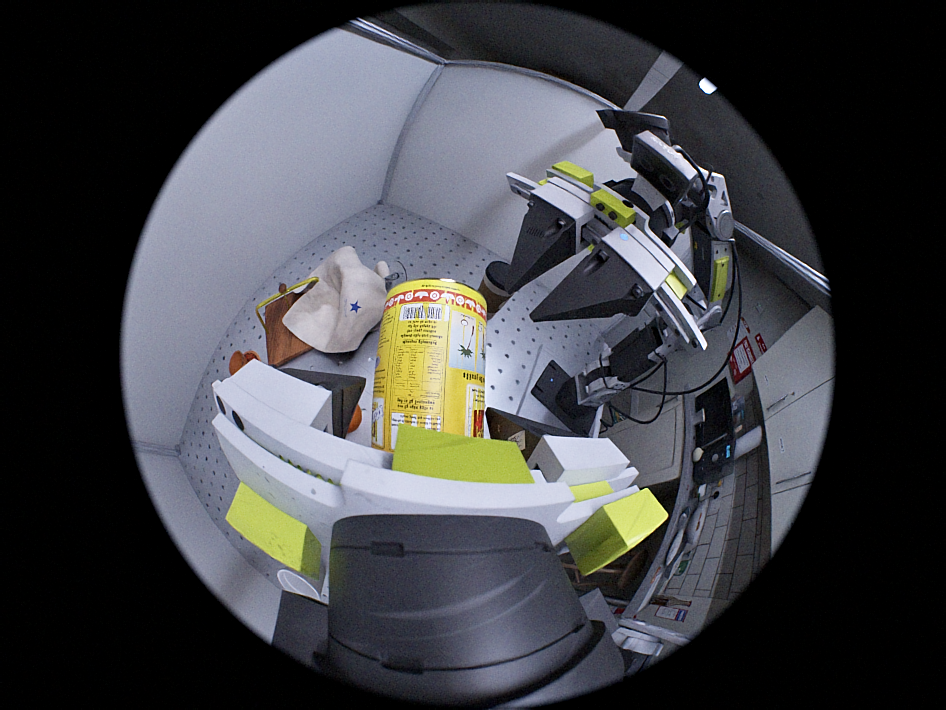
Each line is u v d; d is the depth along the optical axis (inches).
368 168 19.76
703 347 3.03
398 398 4.48
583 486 2.67
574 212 4.38
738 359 23.41
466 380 4.97
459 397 4.77
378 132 14.00
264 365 2.05
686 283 3.30
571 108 8.78
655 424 36.26
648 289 3.57
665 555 9.71
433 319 4.88
